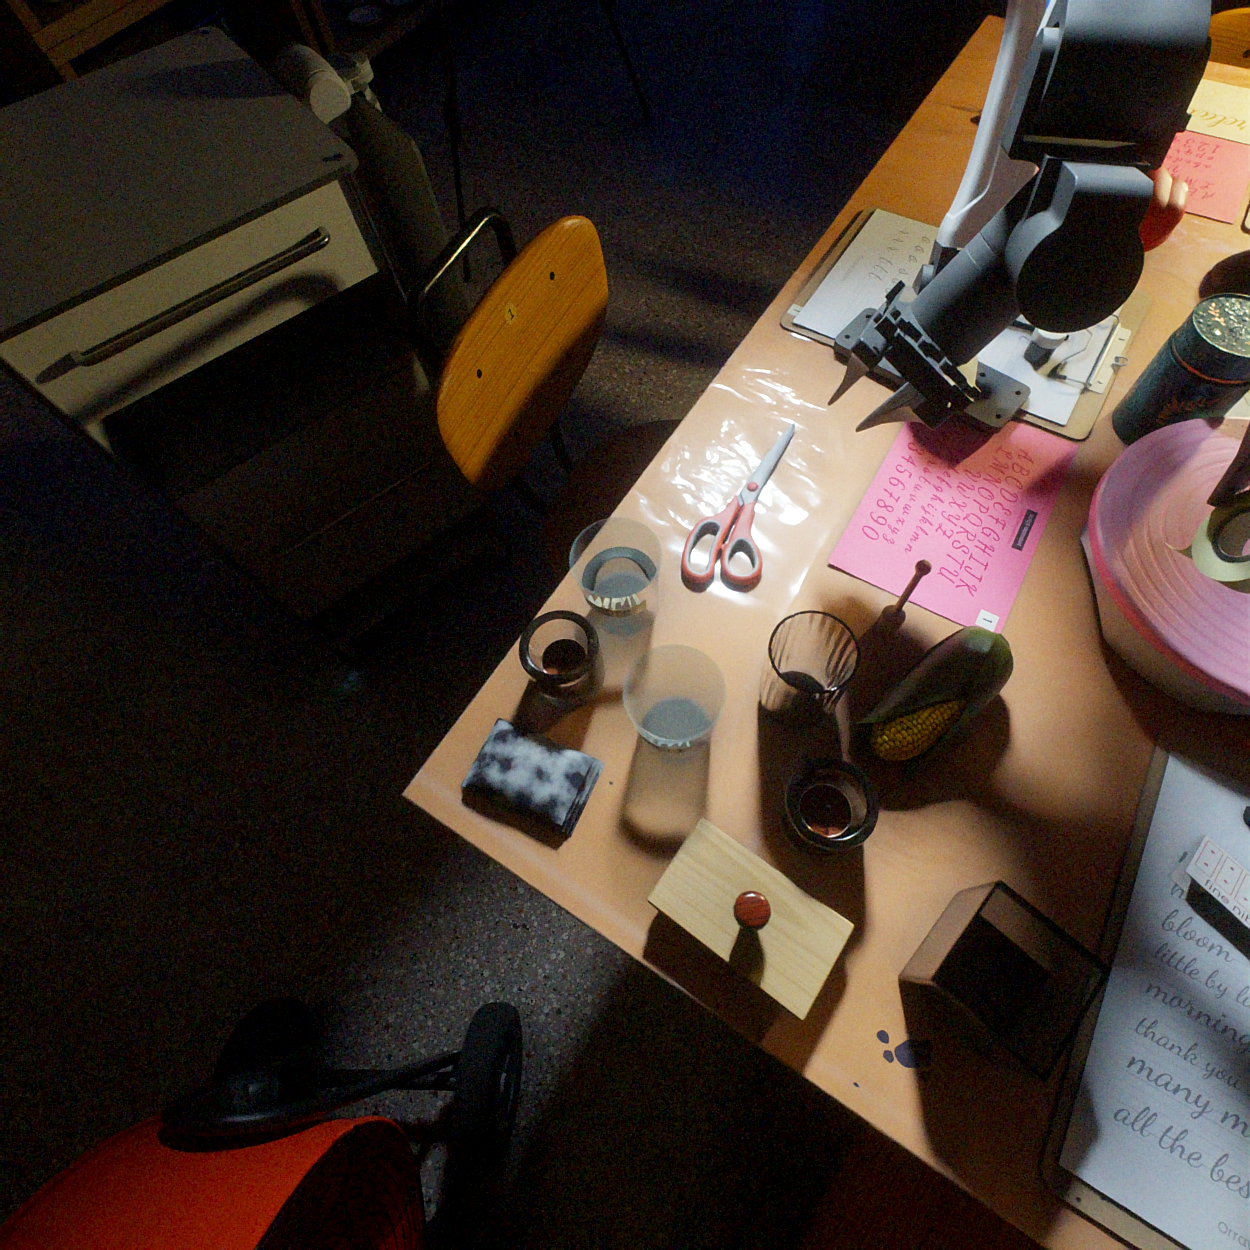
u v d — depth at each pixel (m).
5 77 1.911
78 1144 1.112
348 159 0.780
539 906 1.233
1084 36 0.343
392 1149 0.822
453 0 2.774
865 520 0.658
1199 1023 0.462
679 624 0.623
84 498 1.718
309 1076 1.035
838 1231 0.659
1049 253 0.350
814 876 0.522
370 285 1.035
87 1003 1.204
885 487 0.674
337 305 1.077
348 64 0.889
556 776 0.544
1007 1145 0.443
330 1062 1.143
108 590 1.590
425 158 2.292
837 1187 0.674
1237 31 0.982
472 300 1.964
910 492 0.671
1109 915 0.496
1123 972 0.477
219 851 1.309
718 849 0.504
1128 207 0.330
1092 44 0.343
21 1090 1.151
